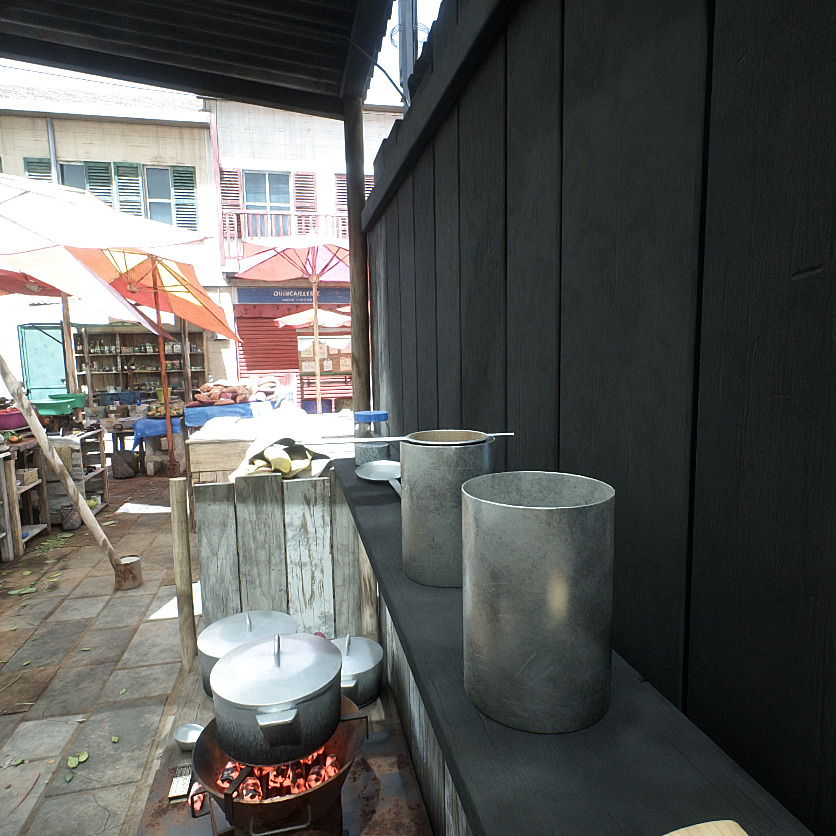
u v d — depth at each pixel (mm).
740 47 323
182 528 1719
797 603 303
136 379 10434
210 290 10563
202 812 1083
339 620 1923
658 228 400
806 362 291
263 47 1588
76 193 2611
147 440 6724
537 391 610
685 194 372
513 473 425
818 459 287
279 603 1871
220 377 10777
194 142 10223
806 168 286
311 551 1875
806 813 305
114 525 4809
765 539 322
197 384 10603
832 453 279
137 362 10404
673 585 403
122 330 10319
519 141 625
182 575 1732
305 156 10656
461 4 797
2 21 1572
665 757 324
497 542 342
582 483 406
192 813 1071
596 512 336
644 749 331
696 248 367
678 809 288
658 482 414
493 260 720
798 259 293
